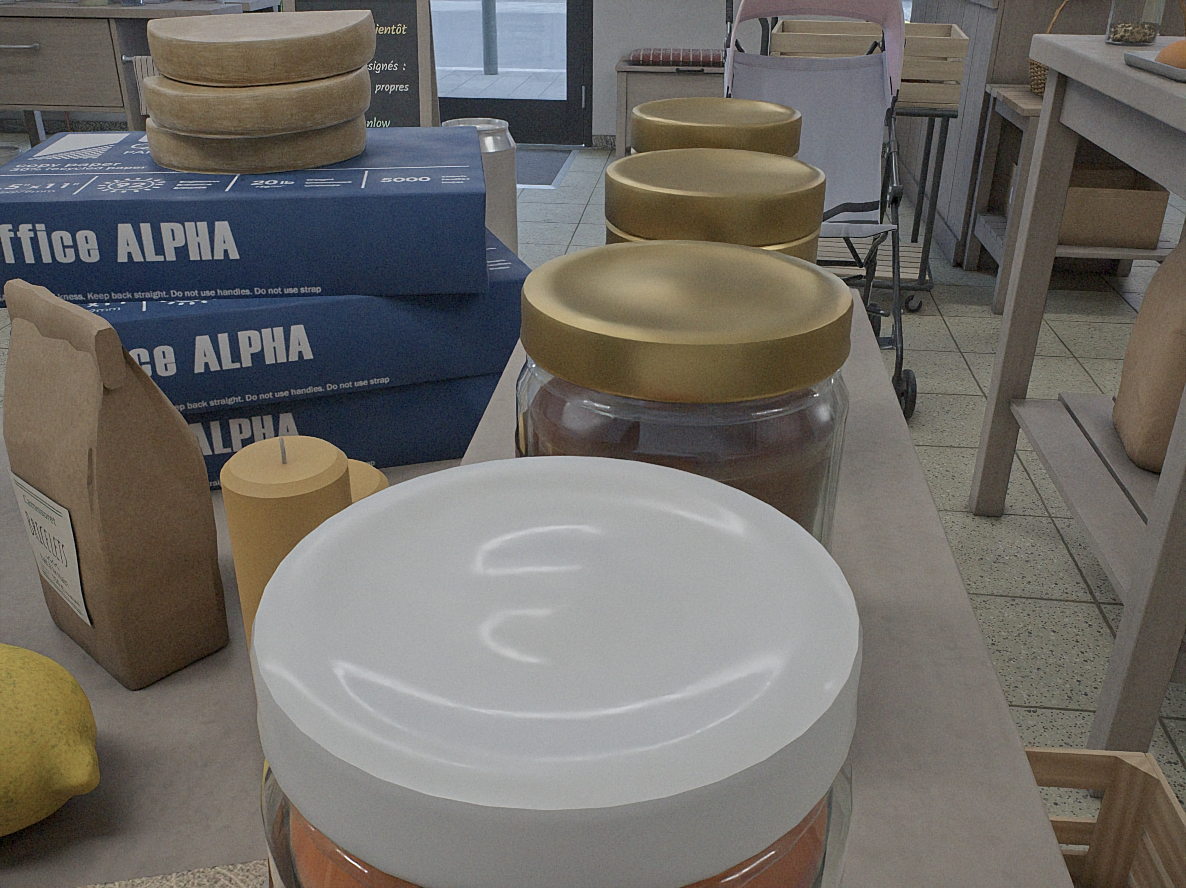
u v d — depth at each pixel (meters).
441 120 5.474
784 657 0.119
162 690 0.503
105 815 0.434
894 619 0.320
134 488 0.469
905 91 2.977
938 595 0.331
